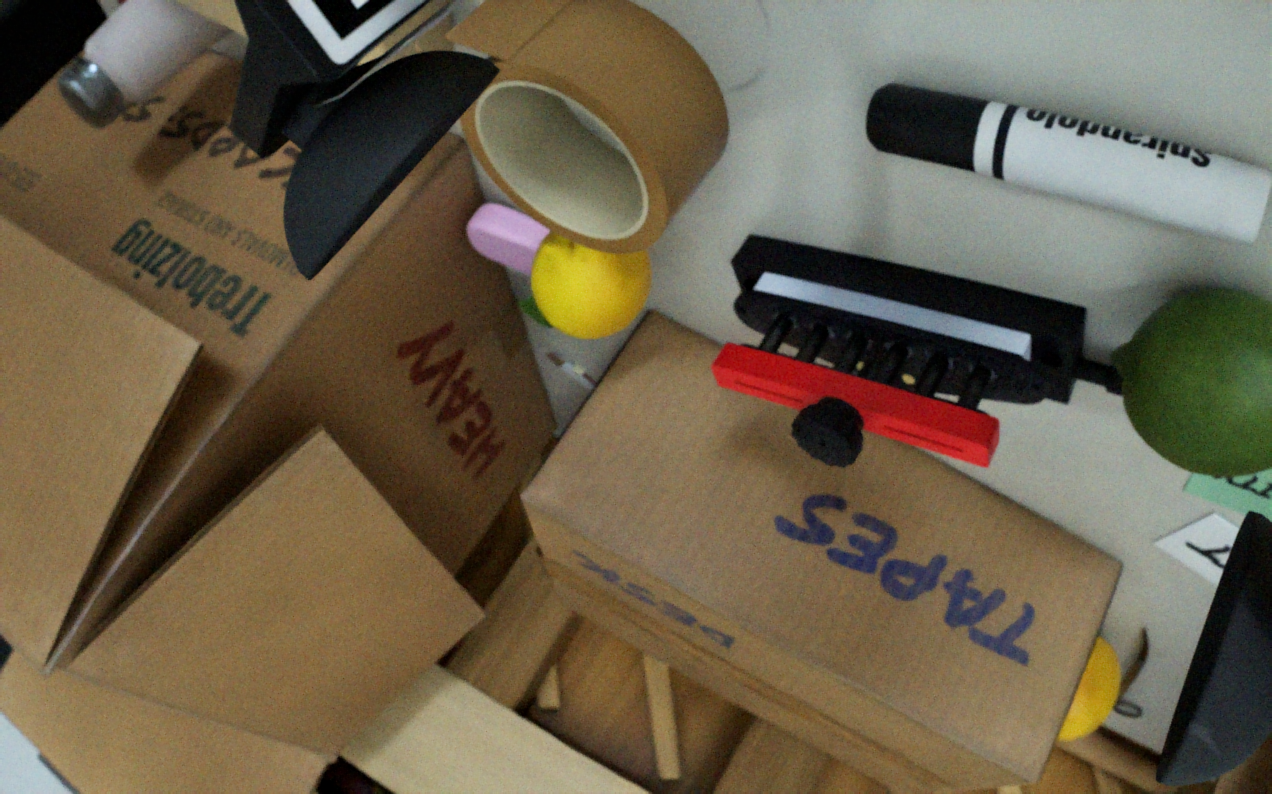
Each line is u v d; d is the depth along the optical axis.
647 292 0.406
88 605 0.325
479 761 0.692
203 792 0.608
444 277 0.470
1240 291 0.242
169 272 0.395
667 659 0.611
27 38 1.134
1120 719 0.632
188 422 0.359
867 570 0.430
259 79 0.087
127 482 0.323
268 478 0.357
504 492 0.688
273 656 0.454
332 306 0.394
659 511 0.436
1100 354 0.323
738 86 0.305
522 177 0.354
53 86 0.470
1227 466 0.245
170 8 0.363
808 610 0.421
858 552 0.433
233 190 0.416
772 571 0.427
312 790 0.608
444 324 0.493
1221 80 0.202
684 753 0.751
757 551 0.430
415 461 0.536
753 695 0.559
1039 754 0.400
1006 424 0.398
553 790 0.684
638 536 0.430
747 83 0.302
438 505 0.592
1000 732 0.403
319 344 0.398
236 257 0.397
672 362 0.467
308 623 0.461
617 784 0.687
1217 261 0.253
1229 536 0.367
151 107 0.451
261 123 0.096
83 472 0.327
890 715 0.419
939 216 0.310
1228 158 0.214
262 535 0.378
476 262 0.493
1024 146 0.238
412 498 0.554
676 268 0.435
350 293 0.402
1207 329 0.235
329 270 0.392
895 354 0.333
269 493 0.363
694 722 0.762
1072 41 0.219
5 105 1.065
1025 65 0.235
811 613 0.420
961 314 0.323
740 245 0.391
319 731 0.563
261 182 0.418
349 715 0.584
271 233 0.402
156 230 0.408
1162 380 0.245
